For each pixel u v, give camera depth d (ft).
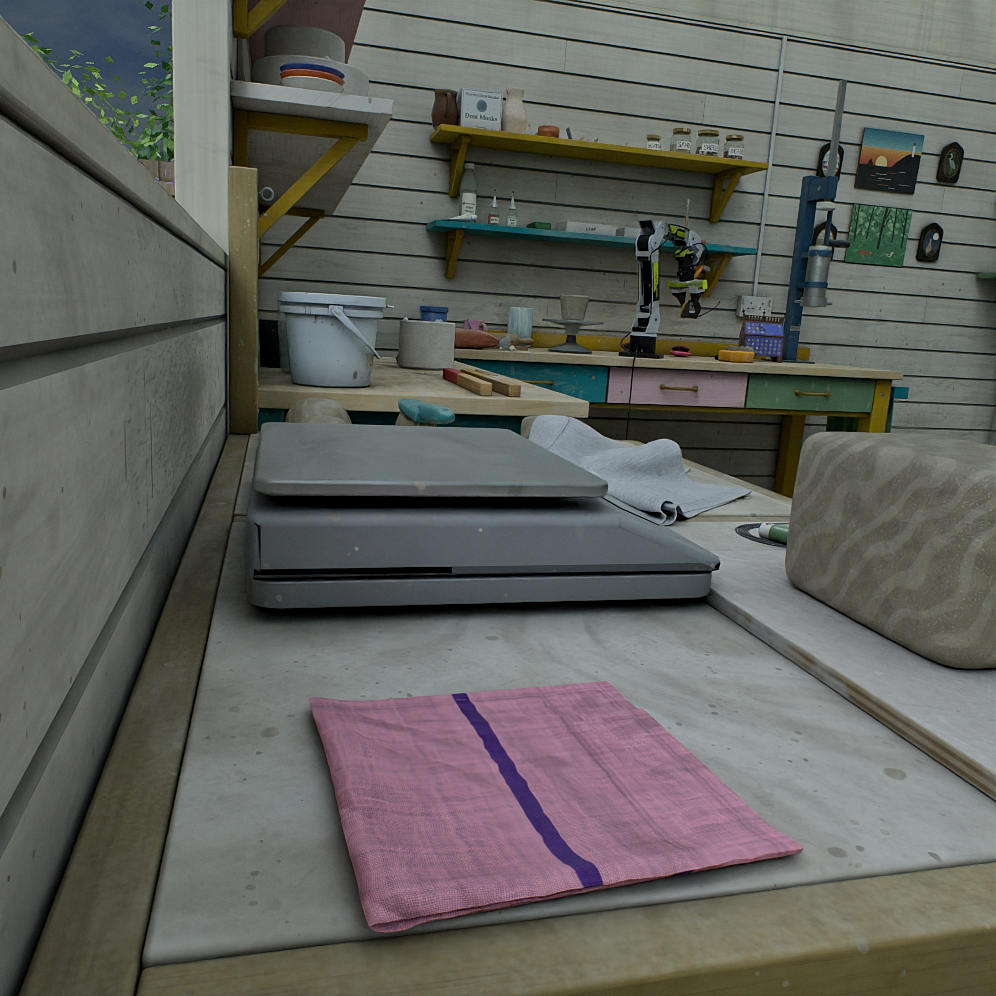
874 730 1.316
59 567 0.914
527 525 1.679
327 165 4.506
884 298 12.413
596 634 1.653
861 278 12.252
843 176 11.845
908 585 1.535
